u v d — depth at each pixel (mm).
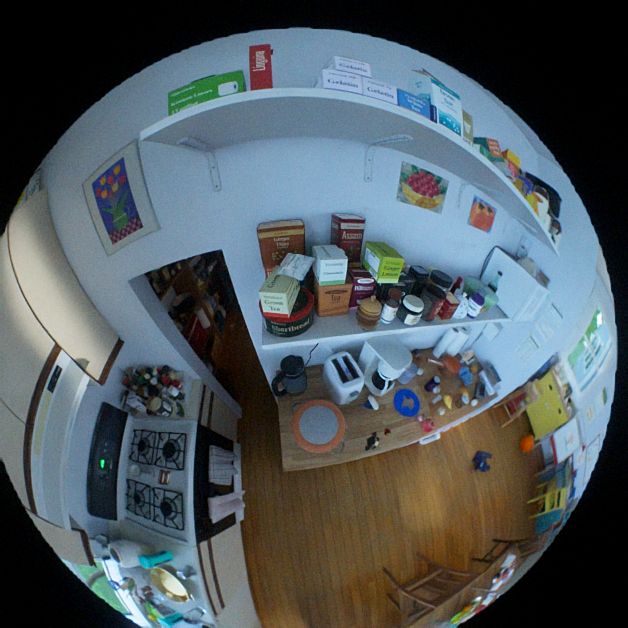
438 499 1066
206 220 425
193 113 71
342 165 343
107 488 424
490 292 481
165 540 422
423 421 806
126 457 693
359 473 1400
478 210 378
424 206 425
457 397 898
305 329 487
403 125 118
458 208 396
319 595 576
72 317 363
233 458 1095
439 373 1029
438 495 1094
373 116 117
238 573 615
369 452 778
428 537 819
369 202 436
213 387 1279
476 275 662
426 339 1086
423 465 1340
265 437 1680
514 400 1337
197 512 619
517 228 359
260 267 592
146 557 228
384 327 497
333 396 940
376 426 862
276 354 999
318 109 119
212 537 638
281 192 402
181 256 495
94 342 505
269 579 720
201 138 166
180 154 237
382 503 1178
